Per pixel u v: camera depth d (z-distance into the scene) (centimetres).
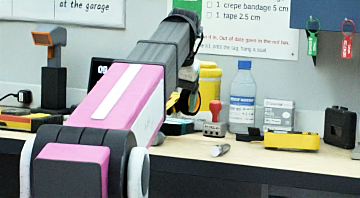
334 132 251.3
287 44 268.7
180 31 216.4
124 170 148.1
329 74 266.6
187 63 236.1
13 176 249.4
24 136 234.0
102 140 148.3
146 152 152.6
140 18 281.6
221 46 274.7
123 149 147.3
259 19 270.2
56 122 248.4
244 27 271.9
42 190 143.6
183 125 254.2
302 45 267.9
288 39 268.4
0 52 297.2
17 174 251.1
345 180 206.6
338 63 265.4
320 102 268.4
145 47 200.3
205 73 261.2
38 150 147.6
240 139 249.6
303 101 269.8
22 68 295.5
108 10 283.5
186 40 220.8
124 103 165.6
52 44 273.4
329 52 265.8
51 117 245.6
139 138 167.1
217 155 223.4
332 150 243.6
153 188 287.7
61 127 150.9
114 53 285.5
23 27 293.6
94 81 281.7
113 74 179.9
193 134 257.1
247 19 271.3
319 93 268.1
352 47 263.7
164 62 192.1
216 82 263.9
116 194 147.0
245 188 278.8
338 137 249.7
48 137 148.6
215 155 220.0
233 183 279.7
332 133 252.1
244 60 263.4
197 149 230.7
